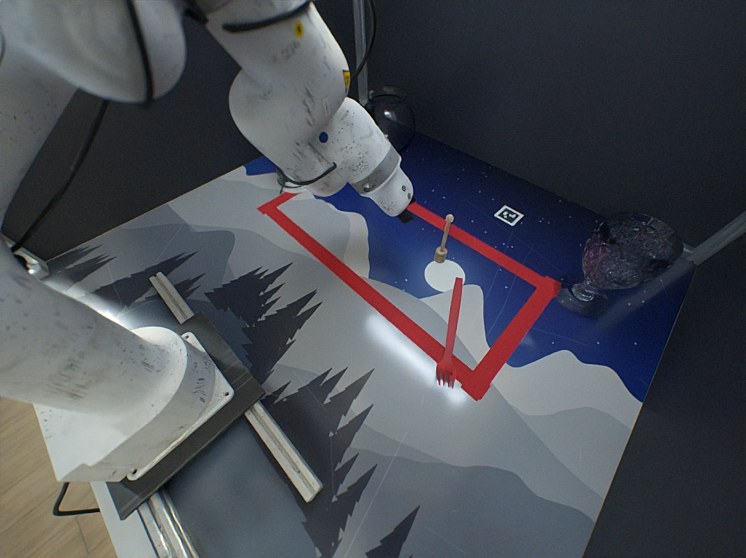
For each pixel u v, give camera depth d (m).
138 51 0.158
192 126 0.590
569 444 0.362
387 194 0.395
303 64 0.240
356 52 0.764
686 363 0.365
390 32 0.685
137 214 0.606
